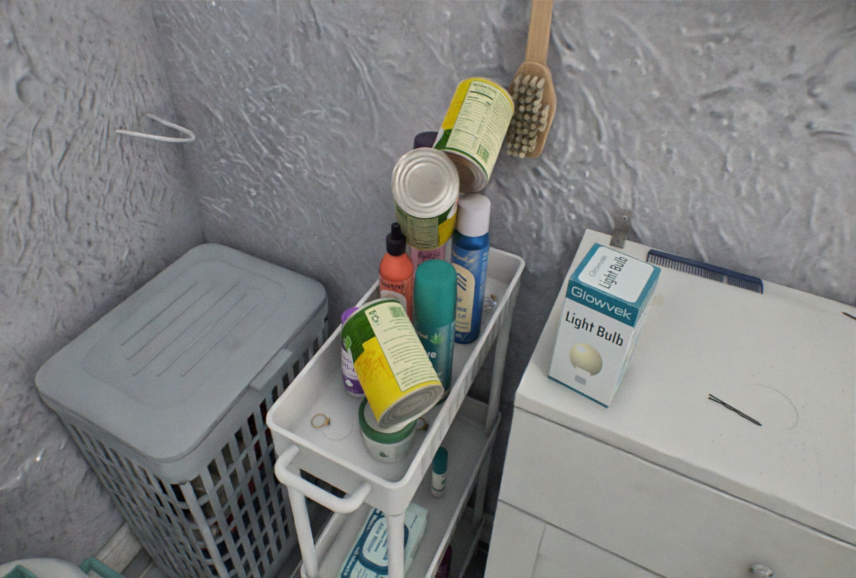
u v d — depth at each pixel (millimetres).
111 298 1031
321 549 839
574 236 794
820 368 574
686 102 637
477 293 710
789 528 474
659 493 524
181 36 941
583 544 619
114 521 1190
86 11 844
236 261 1090
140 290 1024
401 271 683
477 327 748
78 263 949
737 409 533
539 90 657
